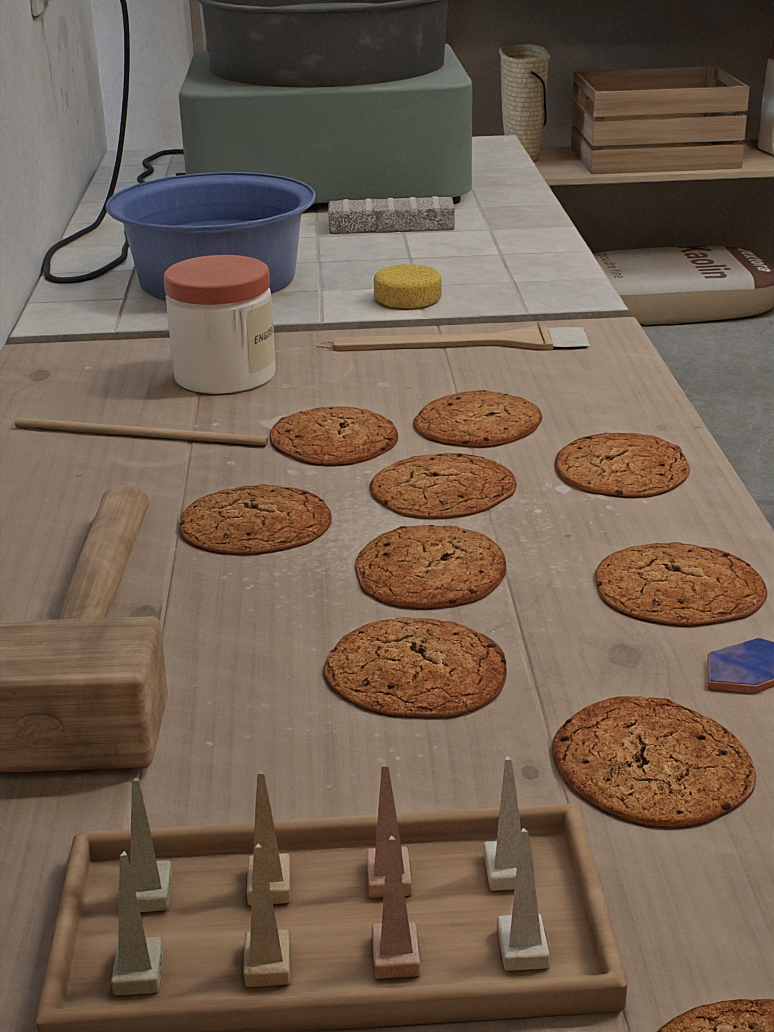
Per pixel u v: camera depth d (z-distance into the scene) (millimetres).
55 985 591
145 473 1075
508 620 872
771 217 4107
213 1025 580
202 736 773
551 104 3916
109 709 723
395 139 1687
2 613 895
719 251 3976
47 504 1032
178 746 765
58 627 772
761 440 3127
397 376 1240
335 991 584
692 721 766
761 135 3777
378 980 604
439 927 631
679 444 1098
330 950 620
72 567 947
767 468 2999
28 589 922
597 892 631
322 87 1670
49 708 722
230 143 1678
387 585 905
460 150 1705
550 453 1089
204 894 654
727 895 652
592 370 1241
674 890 656
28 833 704
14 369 1279
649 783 717
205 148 1679
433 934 627
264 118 1666
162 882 649
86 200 1810
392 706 786
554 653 838
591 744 746
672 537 963
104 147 2079
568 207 4057
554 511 1002
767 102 3718
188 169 1702
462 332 1336
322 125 1674
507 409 1151
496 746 758
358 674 813
